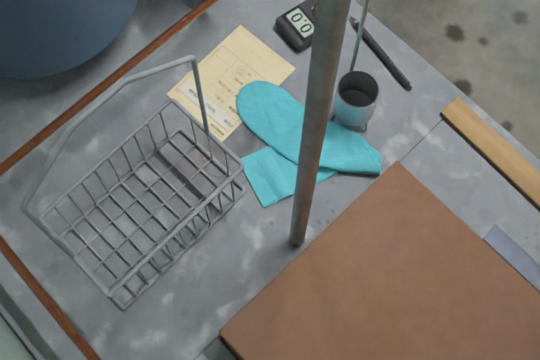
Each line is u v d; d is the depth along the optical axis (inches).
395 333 29.50
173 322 31.58
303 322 29.72
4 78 36.48
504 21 70.90
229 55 36.81
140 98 35.94
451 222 31.35
